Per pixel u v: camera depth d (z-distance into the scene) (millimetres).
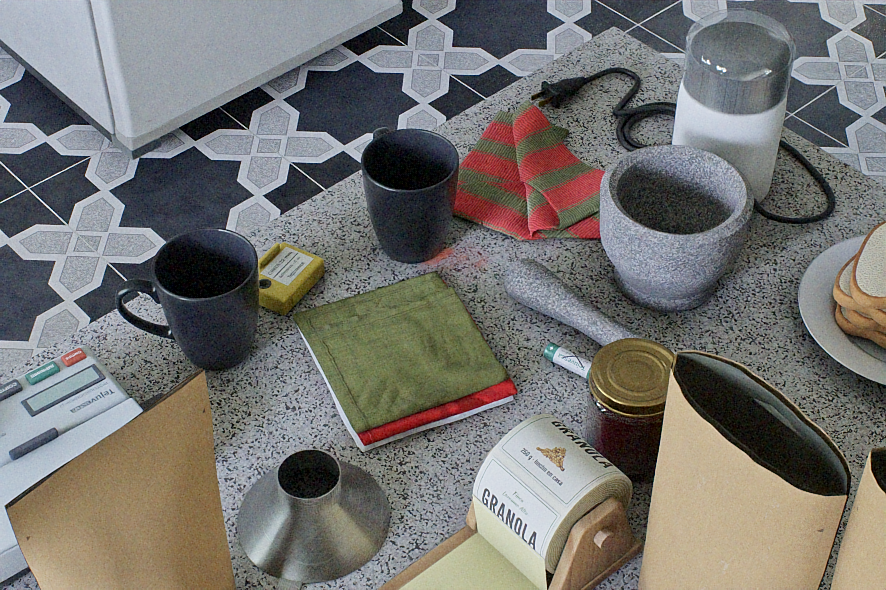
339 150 2876
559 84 1516
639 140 1479
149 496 952
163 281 1234
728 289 1331
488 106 1519
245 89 2870
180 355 1281
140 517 950
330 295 1330
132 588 968
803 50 3090
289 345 1288
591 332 1272
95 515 929
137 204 2771
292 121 2940
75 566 932
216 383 1258
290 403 1241
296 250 1342
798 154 1452
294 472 1190
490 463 1073
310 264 1329
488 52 3095
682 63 3062
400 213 1293
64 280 2631
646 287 1284
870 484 839
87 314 2572
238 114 2957
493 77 3035
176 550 982
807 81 3016
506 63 3068
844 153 2857
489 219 1387
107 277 2636
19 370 1270
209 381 1259
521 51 3097
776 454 952
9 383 1195
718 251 1242
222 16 2729
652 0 3222
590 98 1527
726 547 958
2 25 2959
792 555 921
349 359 1258
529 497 1051
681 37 3126
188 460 971
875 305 1239
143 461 945
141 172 2836
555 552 1056
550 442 1069
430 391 1229
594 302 1321
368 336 1277
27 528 901
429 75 3042
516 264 1304
